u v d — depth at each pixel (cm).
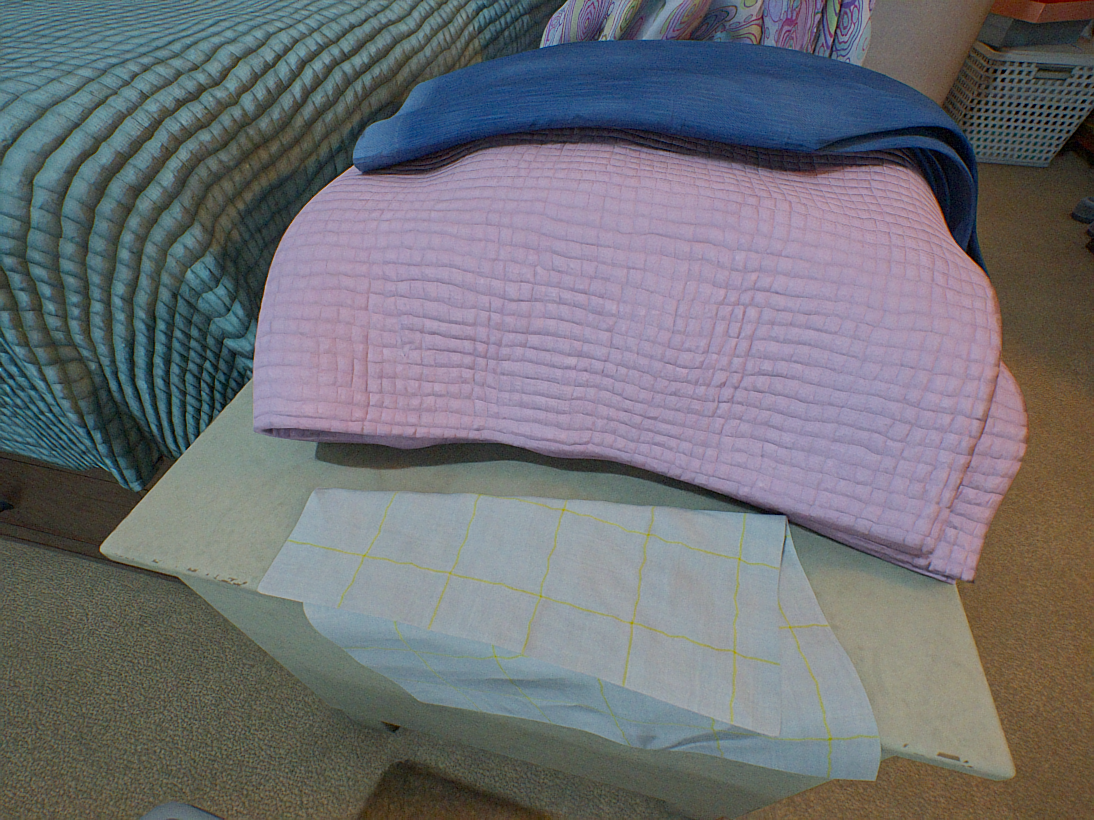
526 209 25.7
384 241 26.7
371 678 41.8
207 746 61.9
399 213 27.1
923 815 57.6
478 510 28.4
